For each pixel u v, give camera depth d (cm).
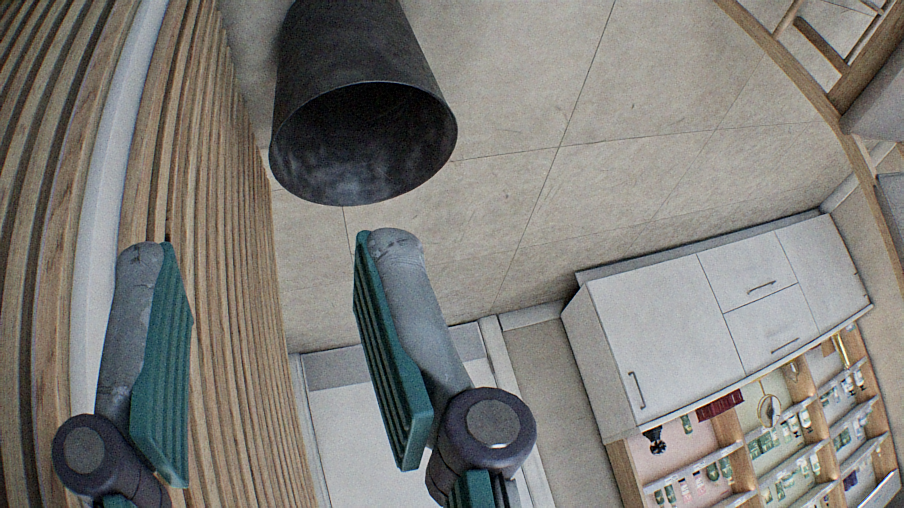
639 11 98.9
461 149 127.4
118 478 5.0
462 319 243.2
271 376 65.6
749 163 181.1
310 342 219.7
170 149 38.3
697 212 209.4
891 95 59.6
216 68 61.3
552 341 247.5
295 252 148.7
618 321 209.5
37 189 23.6
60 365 19.0
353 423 215.1
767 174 196.7
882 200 63.8
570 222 181.3
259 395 55.0
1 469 15.1
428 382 8.0
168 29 39.2
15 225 22.0
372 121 88.8
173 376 7.7
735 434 206.6
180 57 42.5
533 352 243.5
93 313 22.6
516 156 136.4
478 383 232.2
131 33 34.0
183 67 43.5
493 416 7.3
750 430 225.2
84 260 23.4
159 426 6.3
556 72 111.0
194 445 31.3
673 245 237.9
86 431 5.2
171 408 7.2
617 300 214.7
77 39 31.4
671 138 148.9
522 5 91.5
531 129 127.6
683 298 218.4
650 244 226.2
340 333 218.5
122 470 5.1
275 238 139.0
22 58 31.2
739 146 166.0
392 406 8.2
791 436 223.3
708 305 217.8
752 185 202.2
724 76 126.4
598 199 171.5
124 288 7.7
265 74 88.9
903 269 59.6
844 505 179.0
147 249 8.4
